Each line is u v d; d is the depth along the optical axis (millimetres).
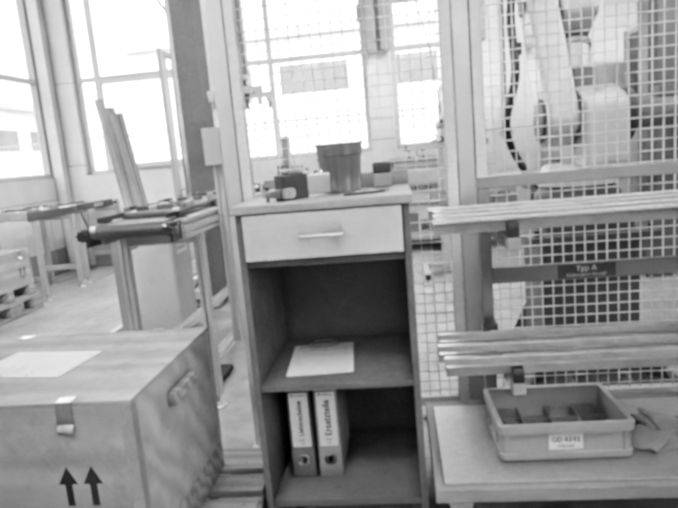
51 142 7389
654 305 4012
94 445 1447
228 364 3458
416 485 1904
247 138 2293
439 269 5765
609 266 2136
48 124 7352
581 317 2838
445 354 1804
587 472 1741
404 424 2295
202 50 4873
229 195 2328
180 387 1680
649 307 3977
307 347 2142
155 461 1536
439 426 2103
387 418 2297
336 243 1697
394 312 2222
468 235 2272
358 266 2204
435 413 2208
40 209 6092
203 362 1942
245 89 4263
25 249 5456
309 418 1974
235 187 2321
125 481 1457
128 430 1431
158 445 1560
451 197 2253
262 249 1720
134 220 2652
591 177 2079
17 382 1611
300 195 1796
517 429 1800
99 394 1472
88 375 1618
